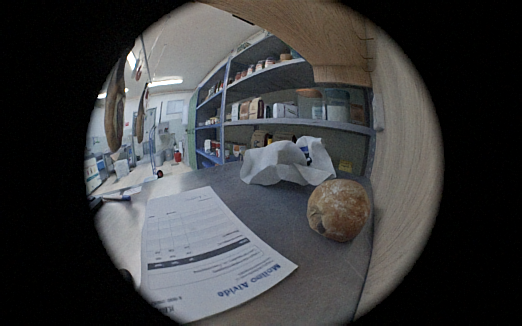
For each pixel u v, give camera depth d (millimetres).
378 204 120
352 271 51
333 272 60
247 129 1534
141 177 1734
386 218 68
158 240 69
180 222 112
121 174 1375
